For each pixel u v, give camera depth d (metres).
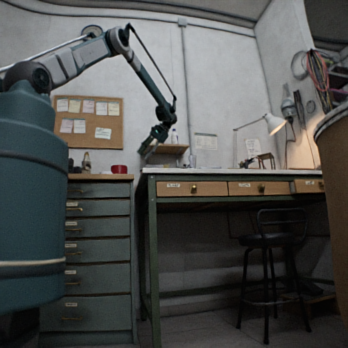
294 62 1.953
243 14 2.381
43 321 1.122
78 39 0.933
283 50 2.087
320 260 1.685
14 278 0.371
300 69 1.887
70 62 0.706
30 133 0.444
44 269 0.425
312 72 1.679
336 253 0.713
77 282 1.213
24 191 0.418
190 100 2.163
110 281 1.251
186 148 1.886
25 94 0.515
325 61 2.297
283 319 1.379
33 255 0.410
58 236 0.486
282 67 2.130
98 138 1.882
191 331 1.376
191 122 2.113
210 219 1.943
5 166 0.399
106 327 1.189
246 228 1.995
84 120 1.889
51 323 1.129
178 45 2.281
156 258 1.136
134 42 2.180
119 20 2.209
